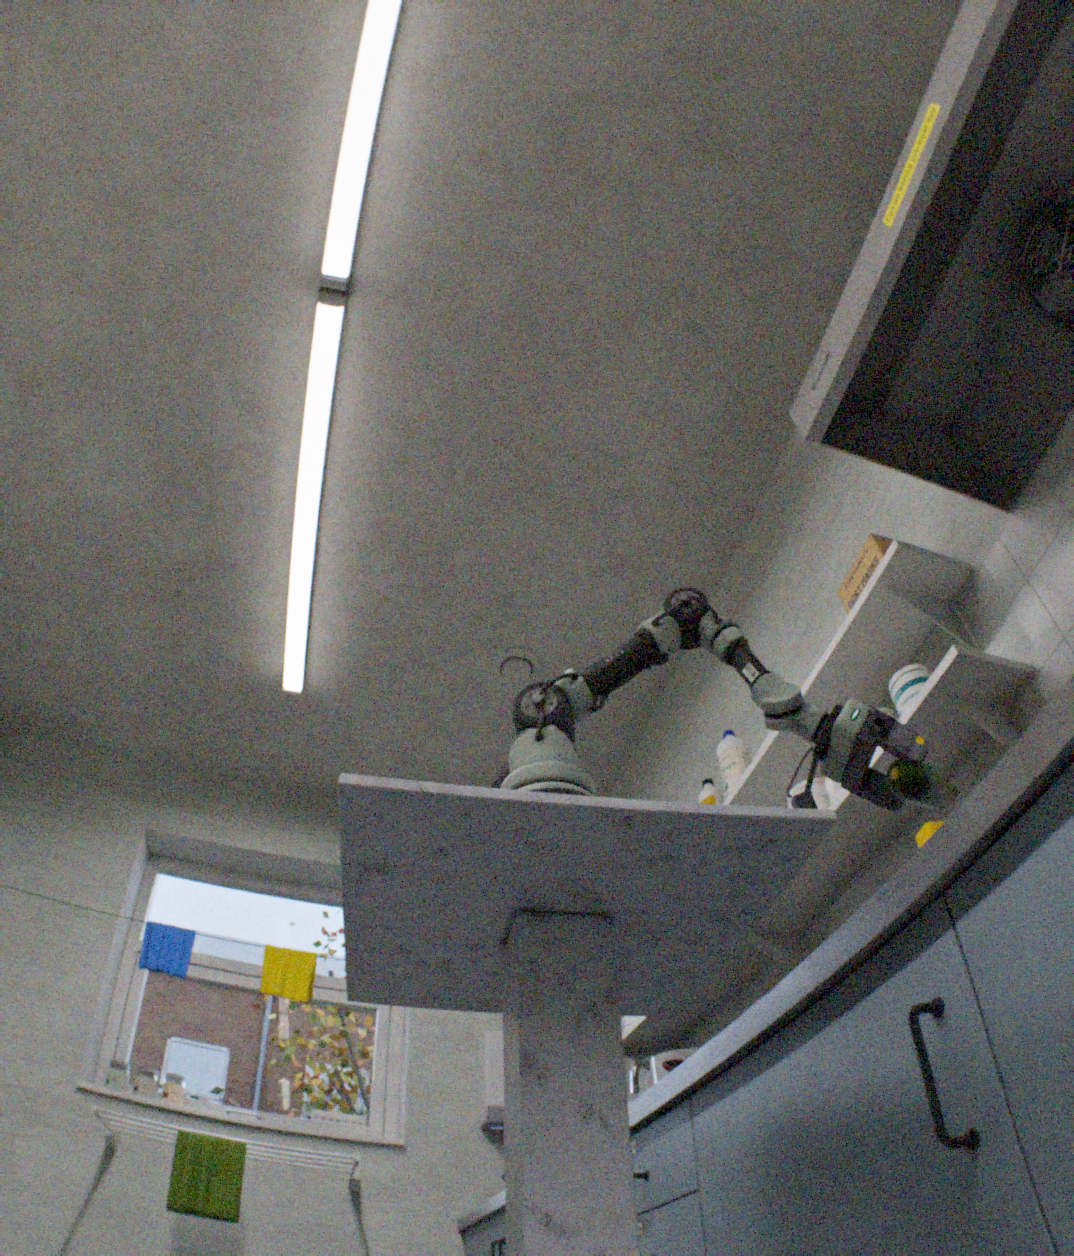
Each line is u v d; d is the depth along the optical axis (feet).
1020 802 1.857
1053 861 1.722
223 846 10.035
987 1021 1.802
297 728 10.082
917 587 4.699
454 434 7.376
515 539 8.202
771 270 6.322
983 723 3.918
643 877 2.360
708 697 8.459
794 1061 2.672
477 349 6.814
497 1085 8.296
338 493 7.765
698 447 7.514
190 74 5.027
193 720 9.963
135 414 7.040
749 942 5.672
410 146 5.602
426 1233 7.167
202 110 5.239
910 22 4.791
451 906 2.450
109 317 6.355
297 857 10.205
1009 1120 1.610
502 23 4.966
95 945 8.403
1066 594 3.729
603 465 7.638
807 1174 2.372
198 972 9.269
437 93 5.324
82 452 7.267
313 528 7.797
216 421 7.159
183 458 7.404
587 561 8.411
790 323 6.649
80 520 7.814
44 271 5.971
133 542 8.046
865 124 5.398
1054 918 1.670
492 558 8.356
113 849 9.399
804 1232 2.270
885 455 4.221
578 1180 1.864
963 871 2.082
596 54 5.138
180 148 5.427
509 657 9.233
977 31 2.608
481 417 7.266
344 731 10.132
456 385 7.041
